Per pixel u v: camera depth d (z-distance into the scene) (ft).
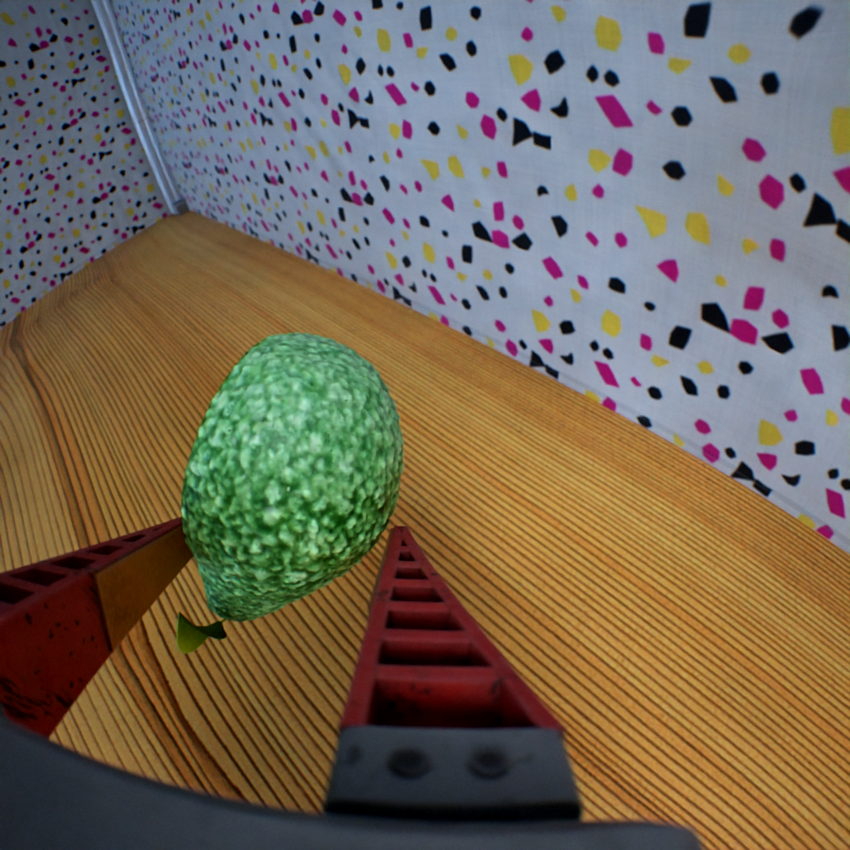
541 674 0.884
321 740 0.873
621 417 1.262
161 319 2.192
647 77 0.679
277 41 1.360
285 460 0.374
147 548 0.399
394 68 1.108
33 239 2.794
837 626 0.755
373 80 1.192
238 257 2.466
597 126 0.827
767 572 0.893
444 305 1.619
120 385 1.884
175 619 1.115
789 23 0.447
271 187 2.078
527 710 0.191
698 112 0.652
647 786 0.690
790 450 0.886
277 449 0.375
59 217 2.858
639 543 1.019
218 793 0.814
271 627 1.061
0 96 2.108
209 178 2.627
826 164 0.523
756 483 1.010
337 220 1.817
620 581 0.973
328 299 1.958
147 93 2.607
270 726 0.906
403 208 1.466
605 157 0.860
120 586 0.353
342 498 0.399
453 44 0.931
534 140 0.962
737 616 0.854
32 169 2.533
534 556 1.057
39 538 1.392
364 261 1.851
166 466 1.491
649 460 1.155
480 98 0.989
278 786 0.817
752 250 0.734
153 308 2.301
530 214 1.106
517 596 1.004
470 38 0.889
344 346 0.459
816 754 0.610
